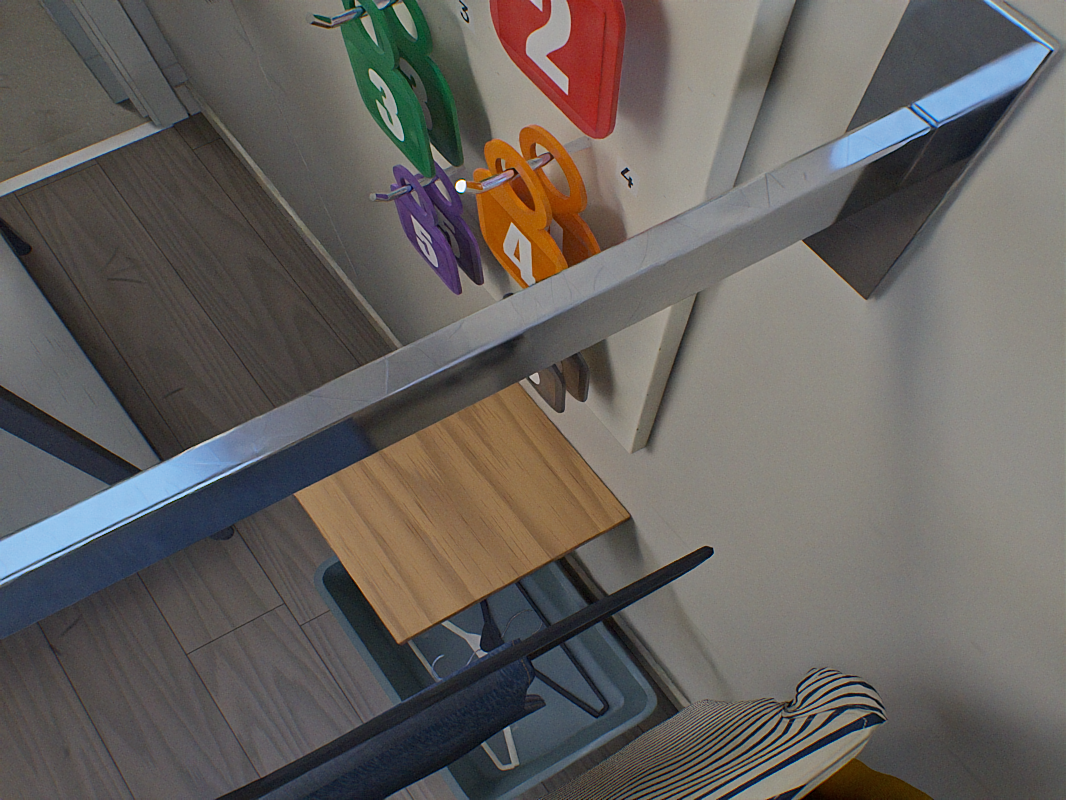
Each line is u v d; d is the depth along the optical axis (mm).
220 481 225
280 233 1999
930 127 262
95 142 2106
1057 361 286
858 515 483
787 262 383
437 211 679
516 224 468
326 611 1668
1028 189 254
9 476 1544
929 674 539
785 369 447
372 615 1658
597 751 1566
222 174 2065
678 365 567
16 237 1929
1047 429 311
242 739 1582
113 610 1675
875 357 372
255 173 1963
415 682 1603
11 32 2246
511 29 375
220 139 2104
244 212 2023
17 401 1041
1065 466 315
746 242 265
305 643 1646
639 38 340
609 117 351
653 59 341
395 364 234
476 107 534
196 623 1663
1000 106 239
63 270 1969
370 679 1619
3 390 1022
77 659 1641
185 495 222
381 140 860
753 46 291
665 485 773
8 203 2041
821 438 462
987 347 310
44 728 1594
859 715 350
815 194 259
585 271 244
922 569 459
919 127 262
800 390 447
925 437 379
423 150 532
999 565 394
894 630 542
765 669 889
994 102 240
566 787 808
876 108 278
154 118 2098
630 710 1493
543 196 416
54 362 1629
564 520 961
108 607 1677
